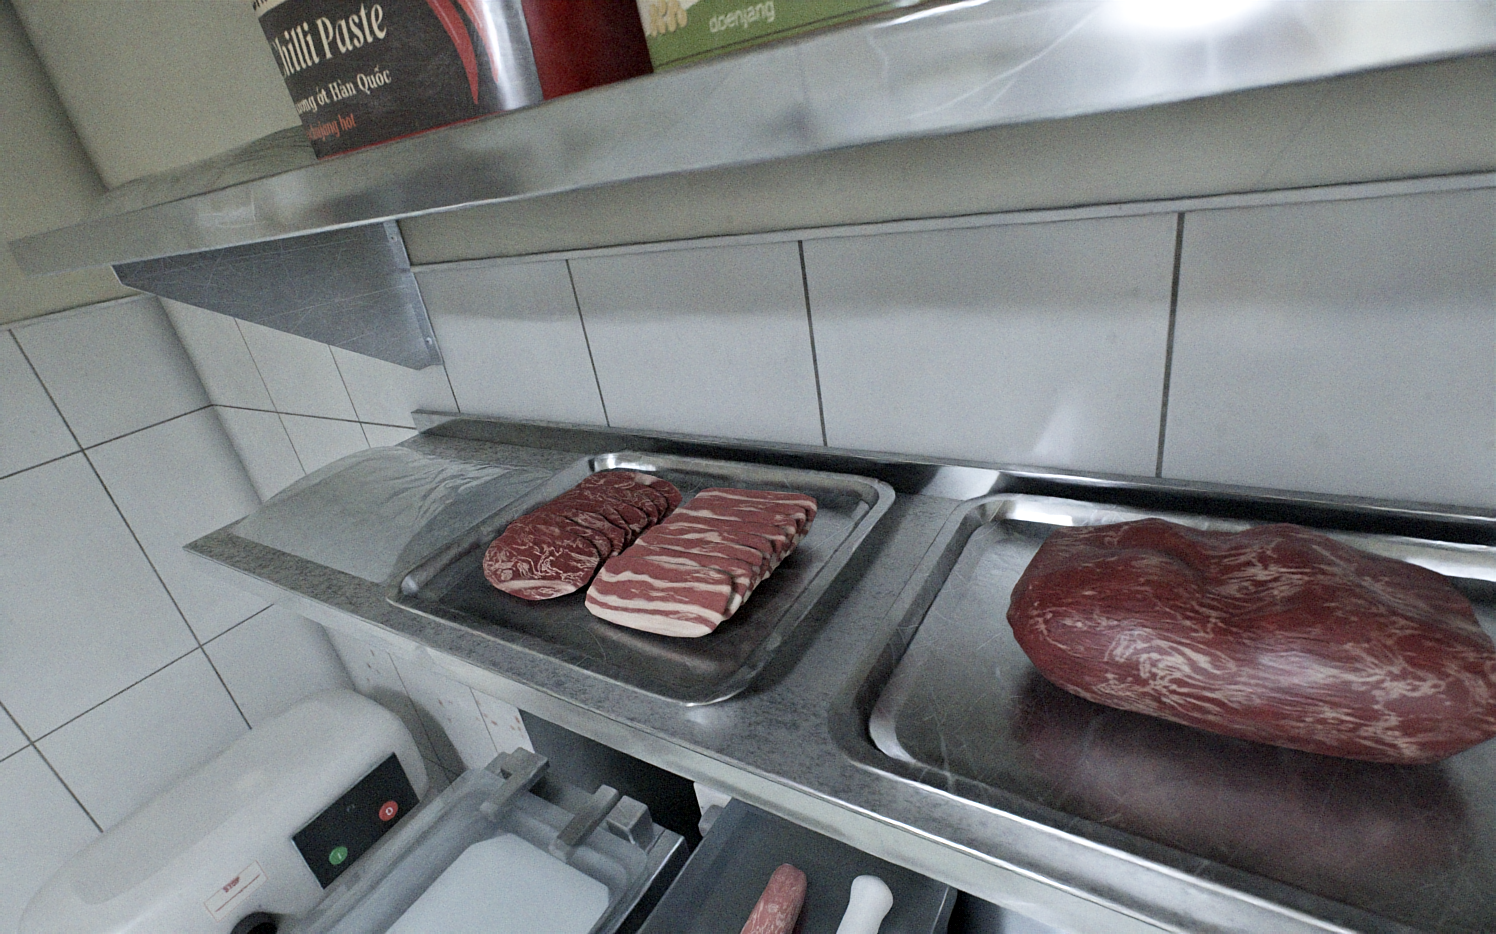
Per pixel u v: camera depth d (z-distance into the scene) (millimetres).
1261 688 290
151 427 1214
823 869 709
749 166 537
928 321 516
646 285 637
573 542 538
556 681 435
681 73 210
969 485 543
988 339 499
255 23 763
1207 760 313
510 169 261
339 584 590
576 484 679
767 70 196
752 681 382
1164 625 306
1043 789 313
